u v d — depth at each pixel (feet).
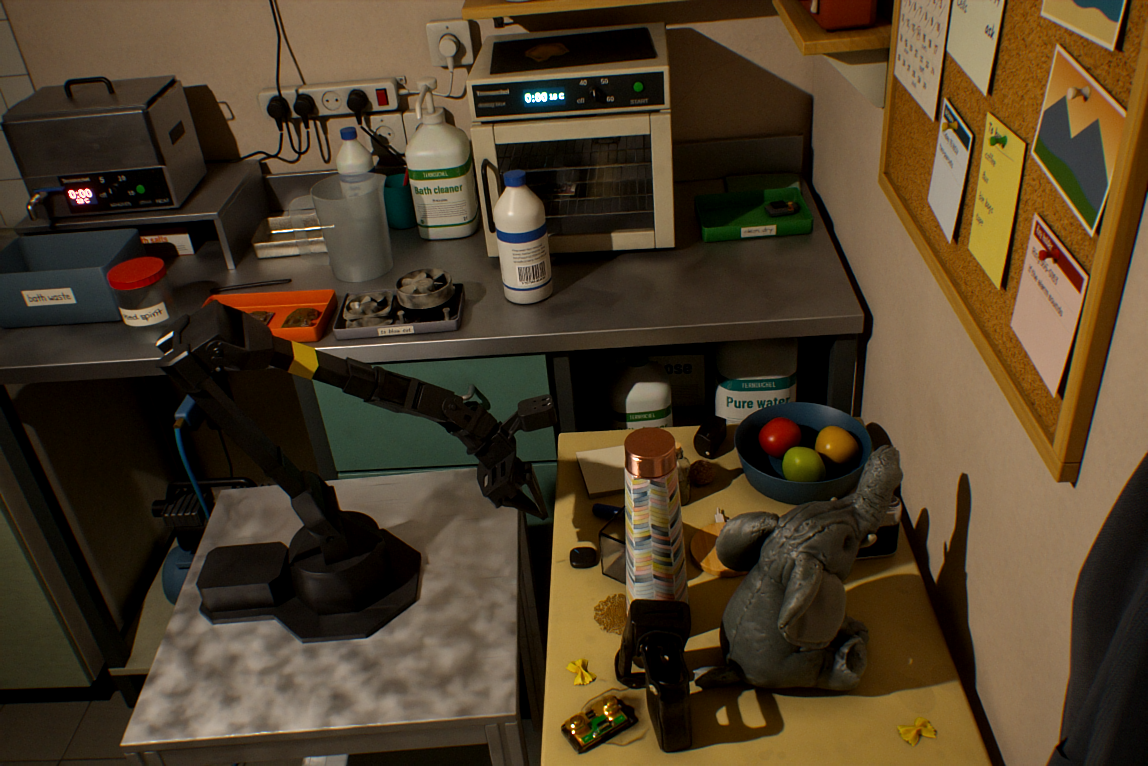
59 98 6.115
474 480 5.167
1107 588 2.273
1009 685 3.568
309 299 5.845
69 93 6.104
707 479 4.966
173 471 8.470
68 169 6.078
